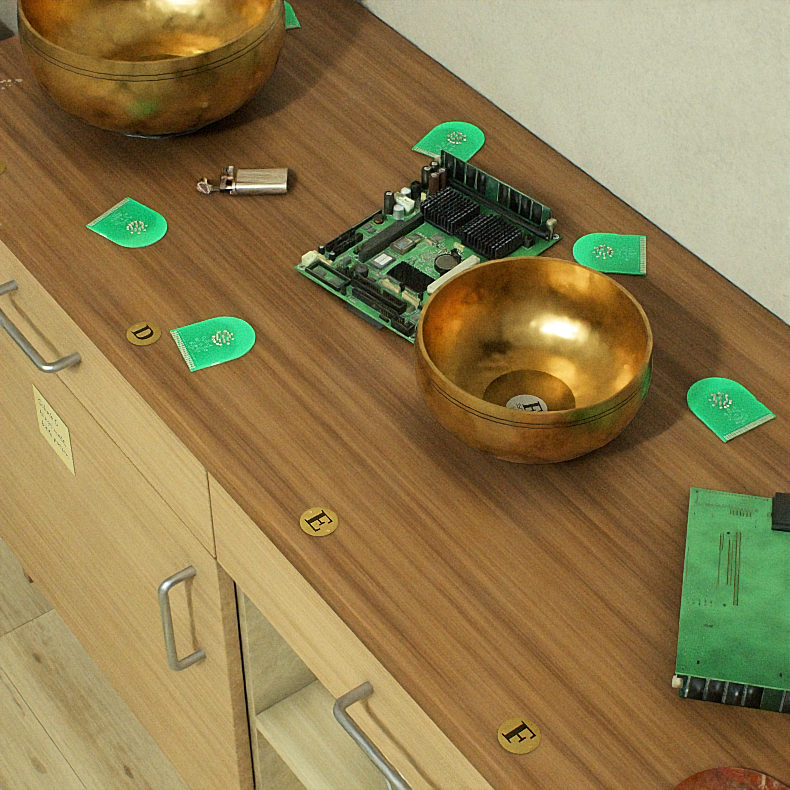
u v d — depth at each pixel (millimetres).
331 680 1412
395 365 1461
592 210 1613
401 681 1250
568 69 1614
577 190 1634
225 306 1513
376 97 1742
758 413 1419
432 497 1353
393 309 1490
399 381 1447
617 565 1305
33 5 1697
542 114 1681
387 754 1377
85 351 1587
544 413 1280
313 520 1334
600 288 1405
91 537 1857
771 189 1450
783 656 1203
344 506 1346
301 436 1400
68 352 1633
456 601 1279
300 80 1763
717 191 1510
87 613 2023
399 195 1600
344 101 1737
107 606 1929
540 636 1256
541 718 1205
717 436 1402
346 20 1844
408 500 1351
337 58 1792
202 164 1661
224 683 1674
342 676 1386
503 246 1541
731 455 1387
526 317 1445
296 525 1332
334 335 1487
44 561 2093
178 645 1753
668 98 1511
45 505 1967
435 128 1701
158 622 1779
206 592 1595
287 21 1839
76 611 2065
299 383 1445
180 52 1760
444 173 1612
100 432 1659
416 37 1811
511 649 1248
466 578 1295
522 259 1408
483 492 1357
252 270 1548
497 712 1208
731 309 1514
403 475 1370
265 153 1674
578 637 1256
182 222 1597
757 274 1513
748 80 1416
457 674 1232
